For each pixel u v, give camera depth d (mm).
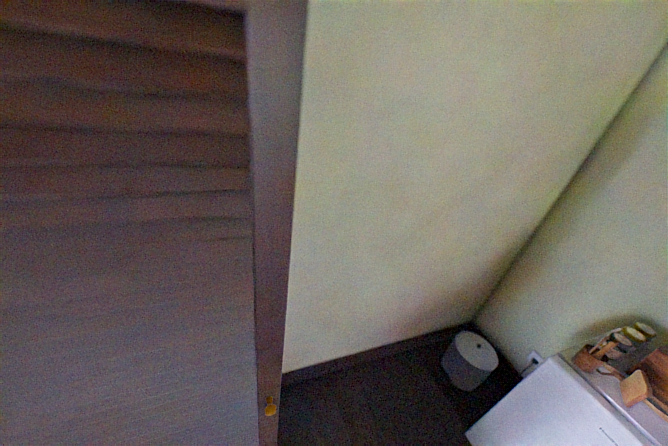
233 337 440
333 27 617
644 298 1109
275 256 365
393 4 632
